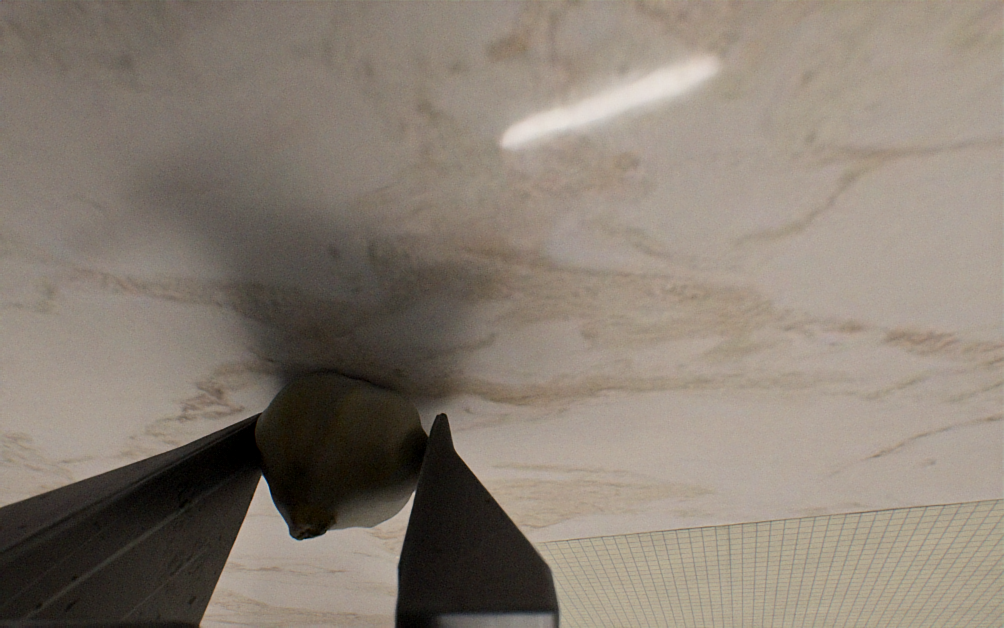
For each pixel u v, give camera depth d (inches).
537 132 3.08
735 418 4.94
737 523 6.48
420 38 2.76
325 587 9.35
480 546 2.50
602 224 3.50
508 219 3.53
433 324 4.31
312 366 4.82
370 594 9.46
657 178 3.24
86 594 2.87
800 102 2.86
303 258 3.90
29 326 4.68
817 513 6.15
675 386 4.66
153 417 5.64
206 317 4.44
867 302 3.83
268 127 3.17
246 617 11.14
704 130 3.00
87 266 4.11
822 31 2.61
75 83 3.06
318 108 3.07
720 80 2.80
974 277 3.60
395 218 3.58
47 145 3.36
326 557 8.28
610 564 7.66
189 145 3.30
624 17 2.62
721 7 2.56
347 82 2.95
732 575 7.64
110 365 5.02
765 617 8.85
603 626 9.83
